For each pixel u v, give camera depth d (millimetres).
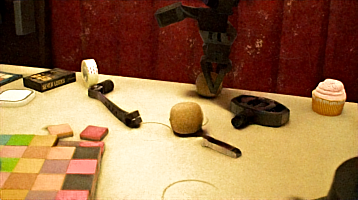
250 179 420
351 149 487
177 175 428
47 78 713
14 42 1531
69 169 399
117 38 1231
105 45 1243
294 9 1021
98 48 1252
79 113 599
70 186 368
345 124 569
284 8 1040
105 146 493
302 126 562
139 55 1216
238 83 1152
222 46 563
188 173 433
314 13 1005
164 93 698
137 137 521
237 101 597
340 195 250
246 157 470
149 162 456
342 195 250
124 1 1170
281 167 445
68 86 729
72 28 1260
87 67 695
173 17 606
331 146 497
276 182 413
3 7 1491
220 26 610
